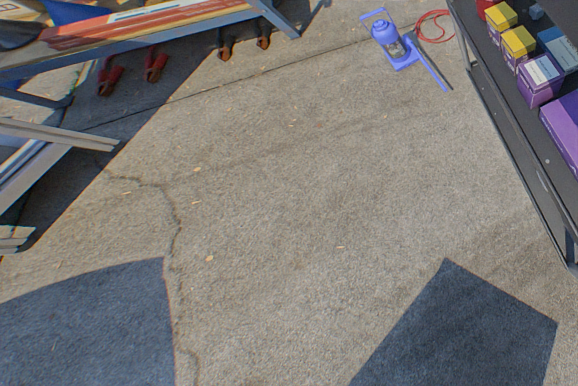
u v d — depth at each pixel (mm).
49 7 814
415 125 971
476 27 601
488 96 890
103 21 834
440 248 766
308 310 677
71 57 841
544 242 789
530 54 496
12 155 707
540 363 648
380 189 845
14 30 812
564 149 405
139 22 869
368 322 671
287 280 707
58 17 828
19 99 857
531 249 778
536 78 426
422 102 1025
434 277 729
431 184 861
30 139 733
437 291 712
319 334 654
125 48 892
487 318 688
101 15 886
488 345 660
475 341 663
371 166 882
